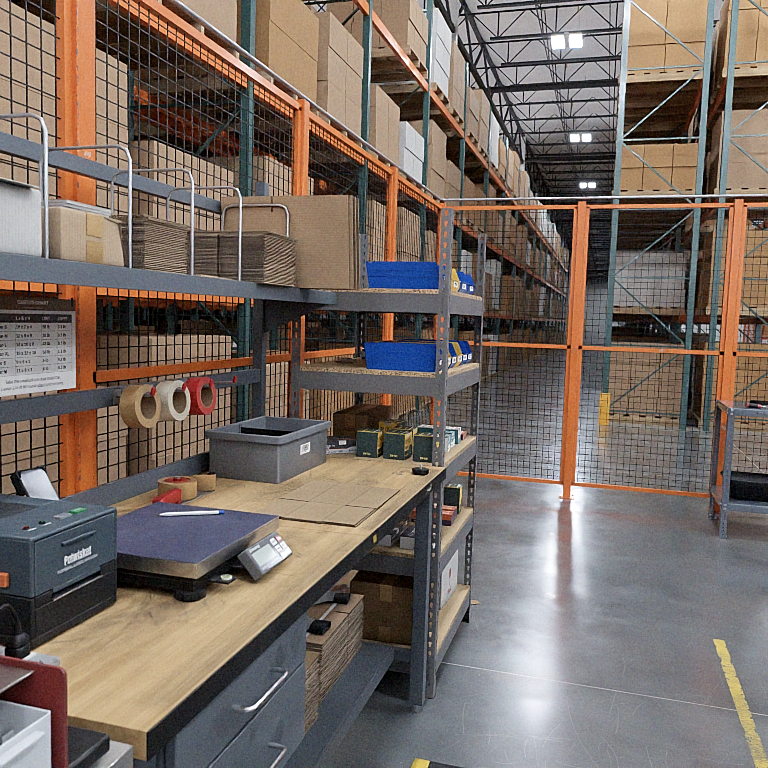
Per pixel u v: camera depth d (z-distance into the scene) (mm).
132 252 1642
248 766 1269
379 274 2796
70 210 1411
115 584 1344
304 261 2395
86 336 2031
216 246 2151
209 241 2157
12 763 750
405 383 2757
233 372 2617
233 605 1362
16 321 1641
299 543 1744
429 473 2579
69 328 1804
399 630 2893
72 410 1832
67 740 813
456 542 3125
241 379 2676
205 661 1141
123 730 955
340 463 2706
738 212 5599
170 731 995
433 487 2499
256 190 2768
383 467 2658
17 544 1144
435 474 2566
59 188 1948
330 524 1908
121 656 1148
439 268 2686
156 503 1763
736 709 2812
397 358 2807
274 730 1367
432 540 2772
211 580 1418
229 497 2157
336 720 2206
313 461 2599
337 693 2364
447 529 3147
